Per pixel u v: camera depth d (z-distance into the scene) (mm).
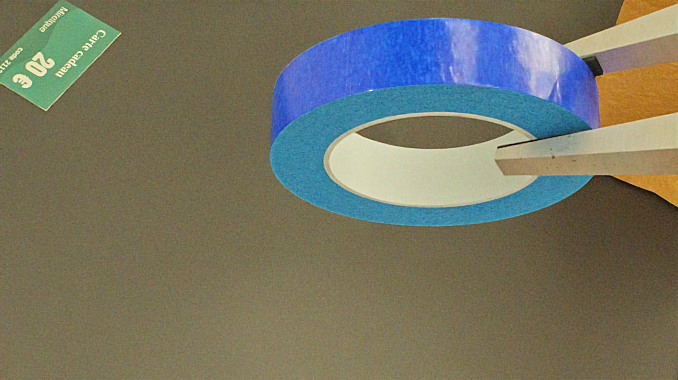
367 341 779
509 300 807
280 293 790
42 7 894
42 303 767
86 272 783
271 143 431
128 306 773
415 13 932
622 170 396
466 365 778
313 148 431
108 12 899
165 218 811
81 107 851
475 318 797
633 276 828
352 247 815
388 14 929
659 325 810
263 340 771
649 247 842
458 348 784
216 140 849
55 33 881
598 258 832
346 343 777
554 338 796
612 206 857
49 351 751
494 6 945
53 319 762
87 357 751
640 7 740
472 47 391
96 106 852
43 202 806
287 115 416
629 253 838
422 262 815
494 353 785
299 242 812
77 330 760
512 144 418
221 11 911
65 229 798
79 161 827
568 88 404
